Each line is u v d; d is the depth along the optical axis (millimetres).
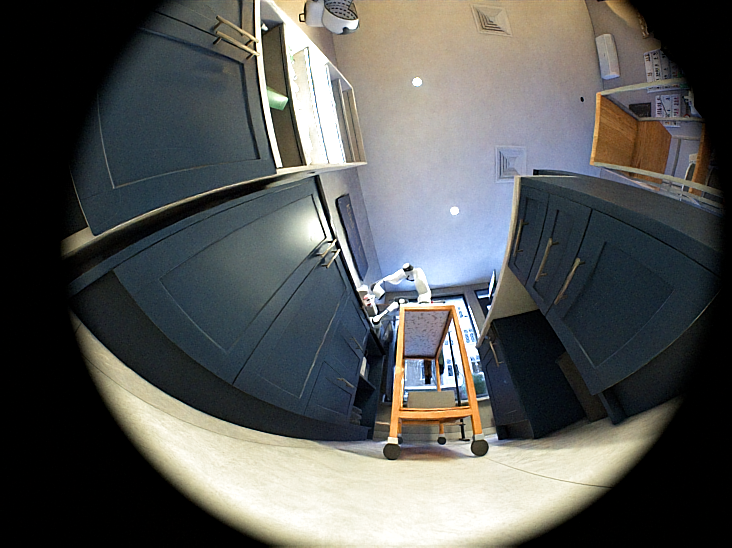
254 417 224
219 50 145
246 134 325
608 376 121
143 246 101
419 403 559
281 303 444
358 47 1411
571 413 262
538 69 1215
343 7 631
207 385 160
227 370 204
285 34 385
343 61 1520
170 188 147
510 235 634
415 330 1163
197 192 207
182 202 195
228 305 269
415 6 1020
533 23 813
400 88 1700
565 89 1237
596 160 541
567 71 1069
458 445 561
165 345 112
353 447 416
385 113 1883
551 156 1813
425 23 1166
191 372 141
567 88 1216
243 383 227
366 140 2078
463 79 1541
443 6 975
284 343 415
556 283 366
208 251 242
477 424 367
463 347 712
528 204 499
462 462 226
